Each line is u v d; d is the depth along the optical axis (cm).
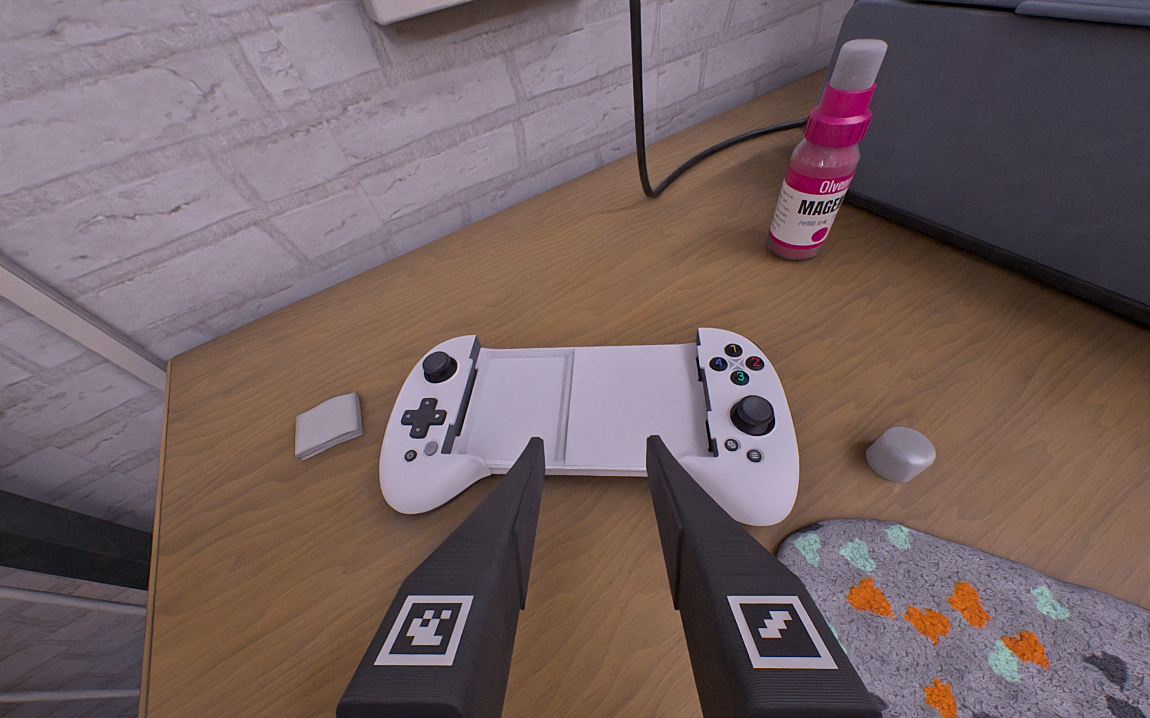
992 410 19.9
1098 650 13.5
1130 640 13.6
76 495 33.9
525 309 28.7
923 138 25.1
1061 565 15.7
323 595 18.3
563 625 16.5
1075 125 19.8
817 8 44.7
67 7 19.5
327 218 31.3
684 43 38.6
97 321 27.2
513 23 29.9
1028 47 19.9
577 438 19.3
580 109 37.0
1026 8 18.8
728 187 35.3
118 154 23.3
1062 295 23.7
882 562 15.8
